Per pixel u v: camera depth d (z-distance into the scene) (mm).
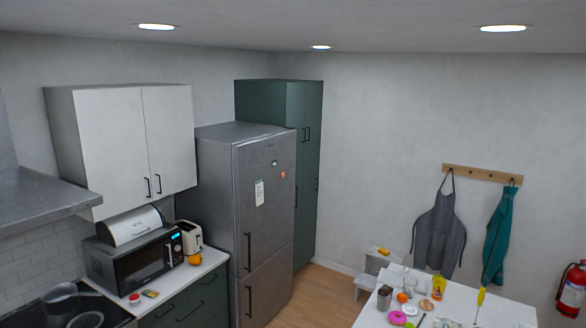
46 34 1813
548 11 773
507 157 2714
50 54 1846
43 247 1983
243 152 2302
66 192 1650
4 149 1549
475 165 2856
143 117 2044
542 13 802
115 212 1997
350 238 3704
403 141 3135
